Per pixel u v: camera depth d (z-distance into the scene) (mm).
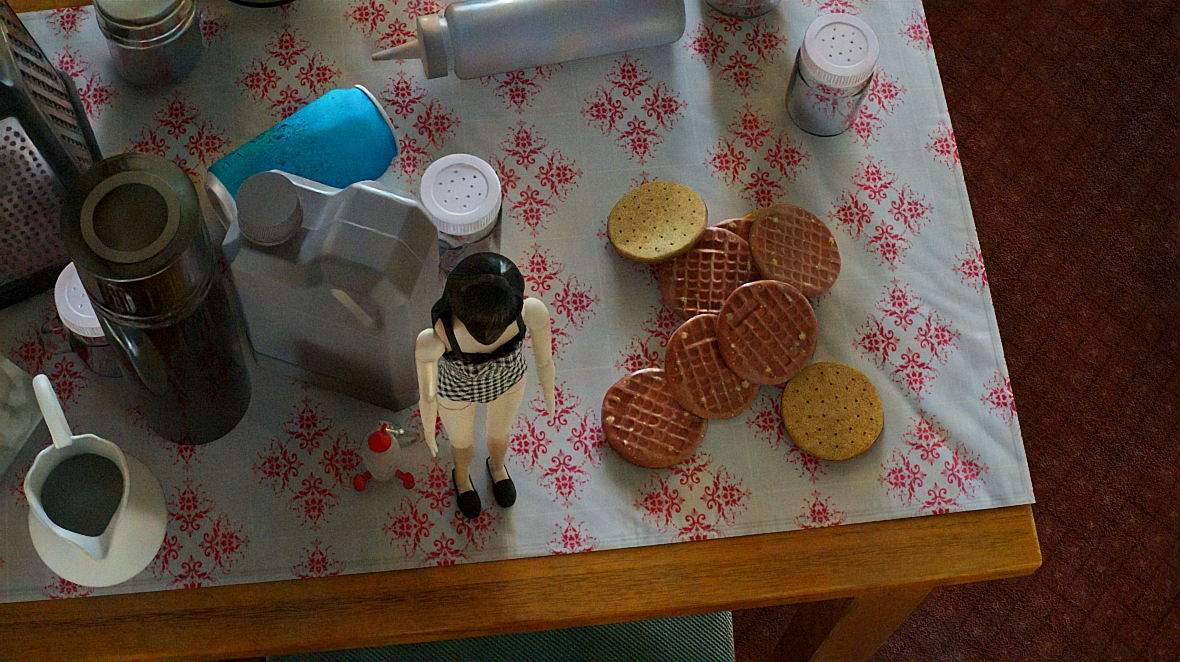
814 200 1251
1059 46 2204
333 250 999
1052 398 2015
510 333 932
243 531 1133
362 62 1273
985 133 2146
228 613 1112
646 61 1287
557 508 1152
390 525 1141
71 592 1109
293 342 1105
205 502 1139
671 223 1215
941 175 1266
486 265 868
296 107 1255
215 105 1252
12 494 1132
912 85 1294
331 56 1273
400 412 1171
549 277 1215
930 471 1177
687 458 1171
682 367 1171
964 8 2216
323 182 1174
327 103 1186
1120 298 2070
